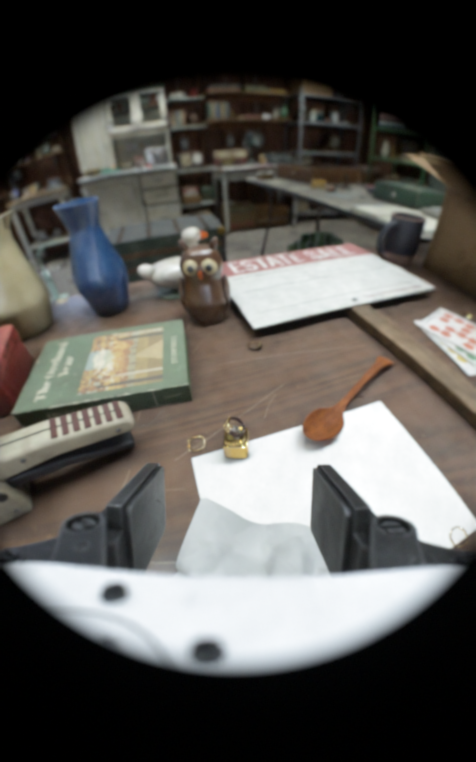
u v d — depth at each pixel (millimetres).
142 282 604
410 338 378
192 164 2948
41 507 239
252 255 2728
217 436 294
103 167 2655
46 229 3176
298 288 496
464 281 525
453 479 240
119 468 270
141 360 350
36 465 226
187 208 3484
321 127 3273
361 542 68
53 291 2127
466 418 288
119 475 264
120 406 255
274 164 3065
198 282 403
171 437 296
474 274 497
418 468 252
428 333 415
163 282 505
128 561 75
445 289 533
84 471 268
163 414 320
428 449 267
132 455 281
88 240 403
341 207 1136
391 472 252
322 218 3825
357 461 263
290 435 290
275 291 491
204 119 2867
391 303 491
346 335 420
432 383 327
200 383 356
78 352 371
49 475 264
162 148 2545
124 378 326
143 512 86
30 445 206
